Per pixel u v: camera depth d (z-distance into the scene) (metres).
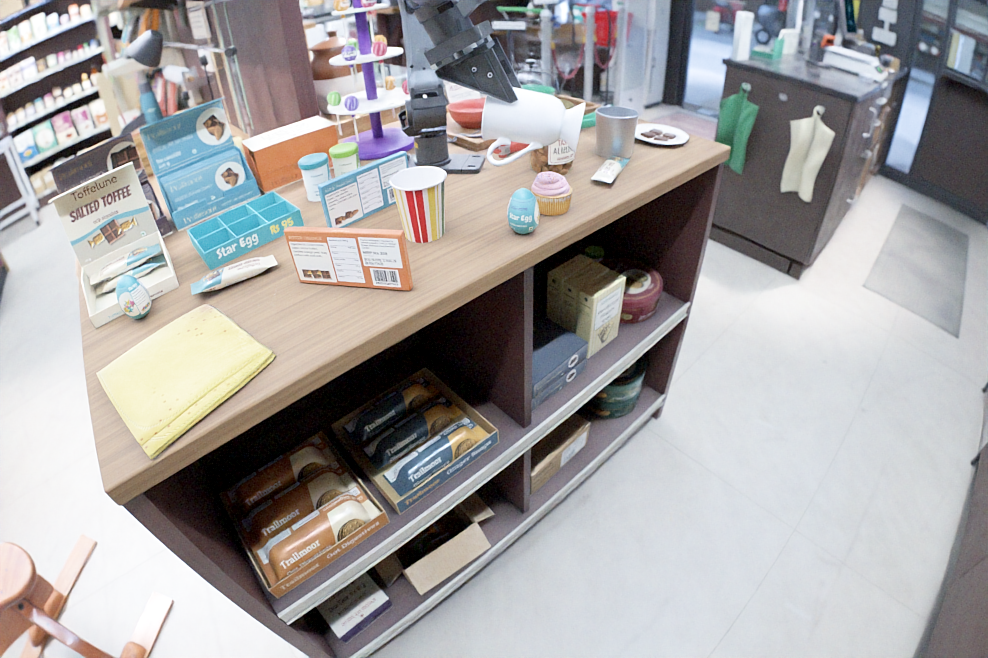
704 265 2.198
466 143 0.955
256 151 0.808
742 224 2.186
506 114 0.586
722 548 1.180
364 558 0.747
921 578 0.993
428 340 1.113
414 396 0.965
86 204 0.585
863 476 1.285
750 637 0.985
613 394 1.332
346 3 0.786
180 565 1.171
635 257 1.295
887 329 1.796
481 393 1.028
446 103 0.782
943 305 1.896
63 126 3.414
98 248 0.618
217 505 0.802
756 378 1.643
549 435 1.255
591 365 1.078
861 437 1.398
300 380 0.492
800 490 1.284
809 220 1.905
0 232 3.327
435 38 0.548
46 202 3.602
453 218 0.730
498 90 0.573
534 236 0.679
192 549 0.493
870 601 0.986
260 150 0.812
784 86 1.706
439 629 1.070
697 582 1.117
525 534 1.264
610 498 1.332
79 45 3.364
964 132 2.442
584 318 1.036
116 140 0.705
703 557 1.168
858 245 2.327
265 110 1.169
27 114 3.096
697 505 1.290
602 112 0.894
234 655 0.990
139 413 0.436
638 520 1.272
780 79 1.700
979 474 1.084
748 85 1.822
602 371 1.062
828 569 1.083
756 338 1.802
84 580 1.089
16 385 1.738
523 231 0.671
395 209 0.765
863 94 1.542
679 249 1.170
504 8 3.155
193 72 1.385
